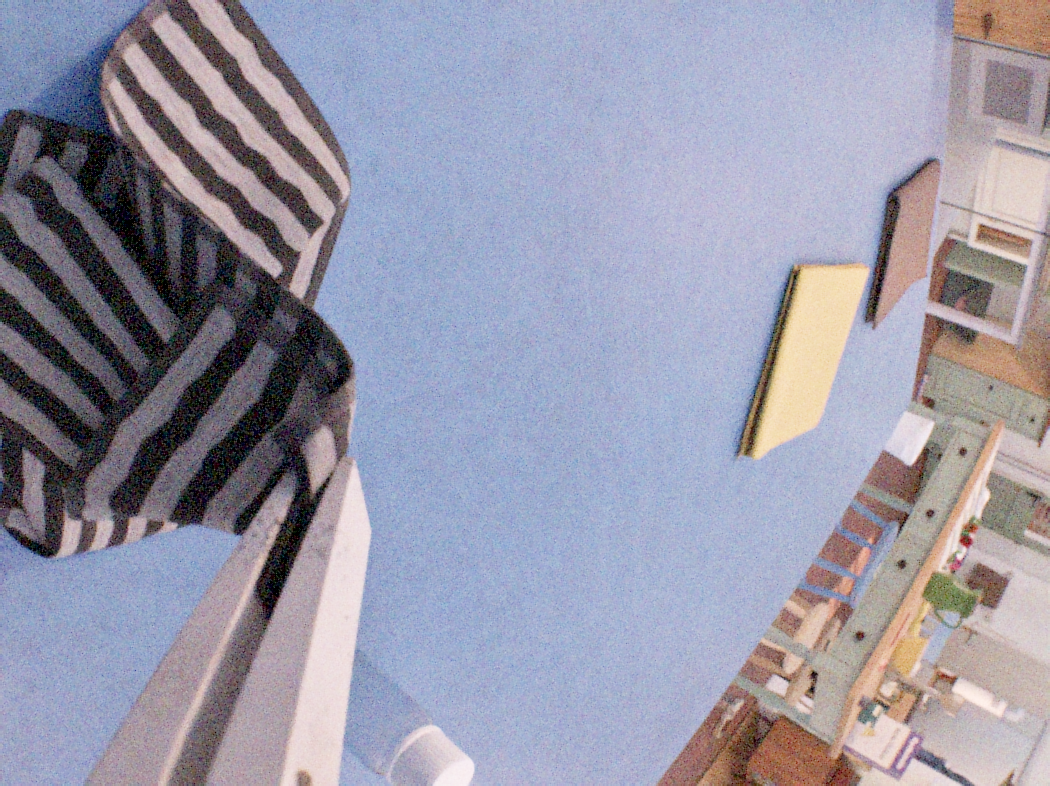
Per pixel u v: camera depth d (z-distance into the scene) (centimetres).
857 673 230.4
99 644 23.8
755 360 55.8
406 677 38.0
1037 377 439.6
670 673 70.0
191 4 18.6
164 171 19.5
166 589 25.2
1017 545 616.8
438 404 32.2
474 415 34.2
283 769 8.0
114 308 15.6
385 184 26.0
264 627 11.3
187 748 8.6
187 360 15.0
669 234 40.6
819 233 56.5
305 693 9.2
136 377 16.0
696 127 38.7
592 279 36.9
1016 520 597.3
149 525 22.9
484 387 34.0
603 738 63.7
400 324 29.0
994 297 471.0
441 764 28.0
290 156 22.4
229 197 21.5
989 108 259.4
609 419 43.1
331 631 10.9
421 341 30.1
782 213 50.2
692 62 36.3
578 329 37.6
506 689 46.6
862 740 272.9
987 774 812.2
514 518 39.7
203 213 20.9
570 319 36.8
